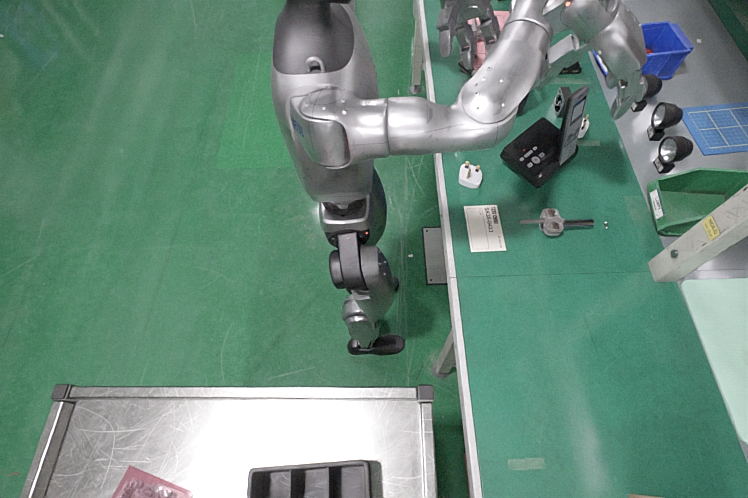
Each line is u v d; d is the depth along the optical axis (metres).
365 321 1.126
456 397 1.395
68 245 1.712
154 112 2.056
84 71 2.212
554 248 0.750
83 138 1.987
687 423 0.610
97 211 1.788
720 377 0.636
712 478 0.577
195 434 0.621
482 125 0.450
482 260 0.742
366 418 0.625
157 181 1.855
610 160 0.839
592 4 0.447
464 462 1.296
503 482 0.581
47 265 1.671
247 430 0.622
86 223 1.760
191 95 2.105
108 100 2.104
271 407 0.636
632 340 0.669
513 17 0.468
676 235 0.749
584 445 0.600
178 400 0.644
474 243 0.757
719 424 0.608
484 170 0.836
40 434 1.376
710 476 0.578
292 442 0.612
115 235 1.729
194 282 1.619
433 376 1.429
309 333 1.511
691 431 0.605
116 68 2.216
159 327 1.537
